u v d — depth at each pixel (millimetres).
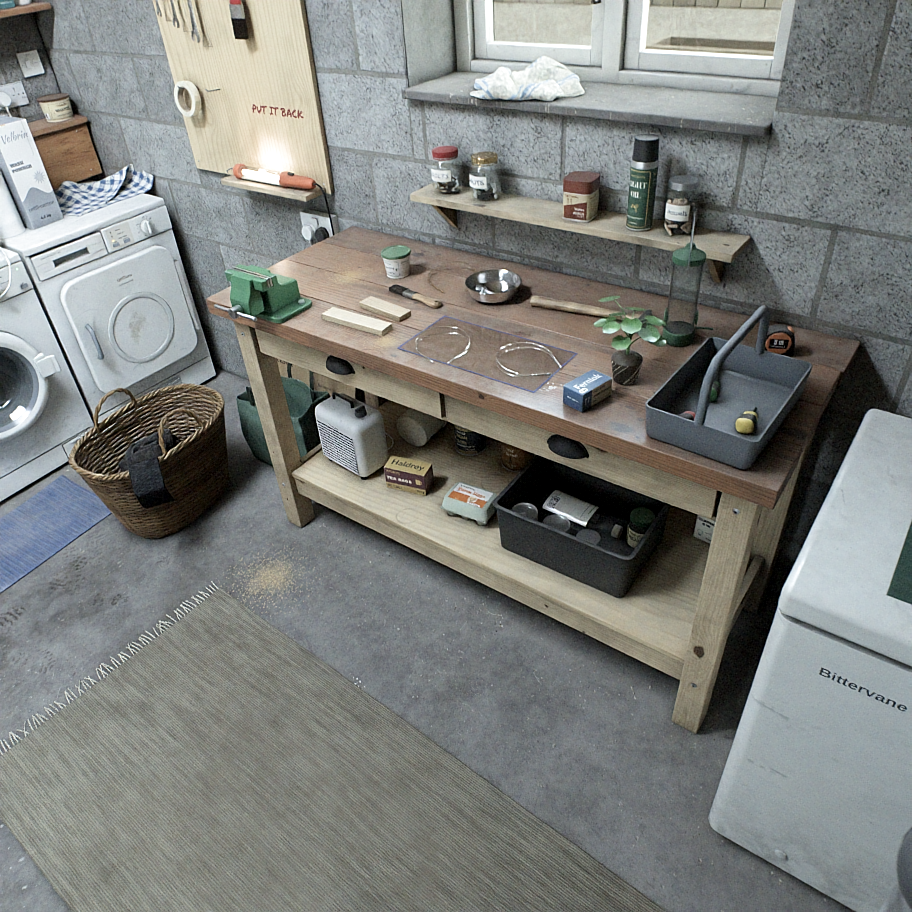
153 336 3041
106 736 1970
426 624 2214
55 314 2718
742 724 1408
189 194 2893
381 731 1933
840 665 1172
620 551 2056
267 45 2214
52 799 1836
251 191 2660
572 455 1584
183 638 2221
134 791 1840
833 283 1639
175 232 3099
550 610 2000
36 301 2639
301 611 2284
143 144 2894
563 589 1968
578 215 1809
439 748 1887
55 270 2658
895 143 1427
